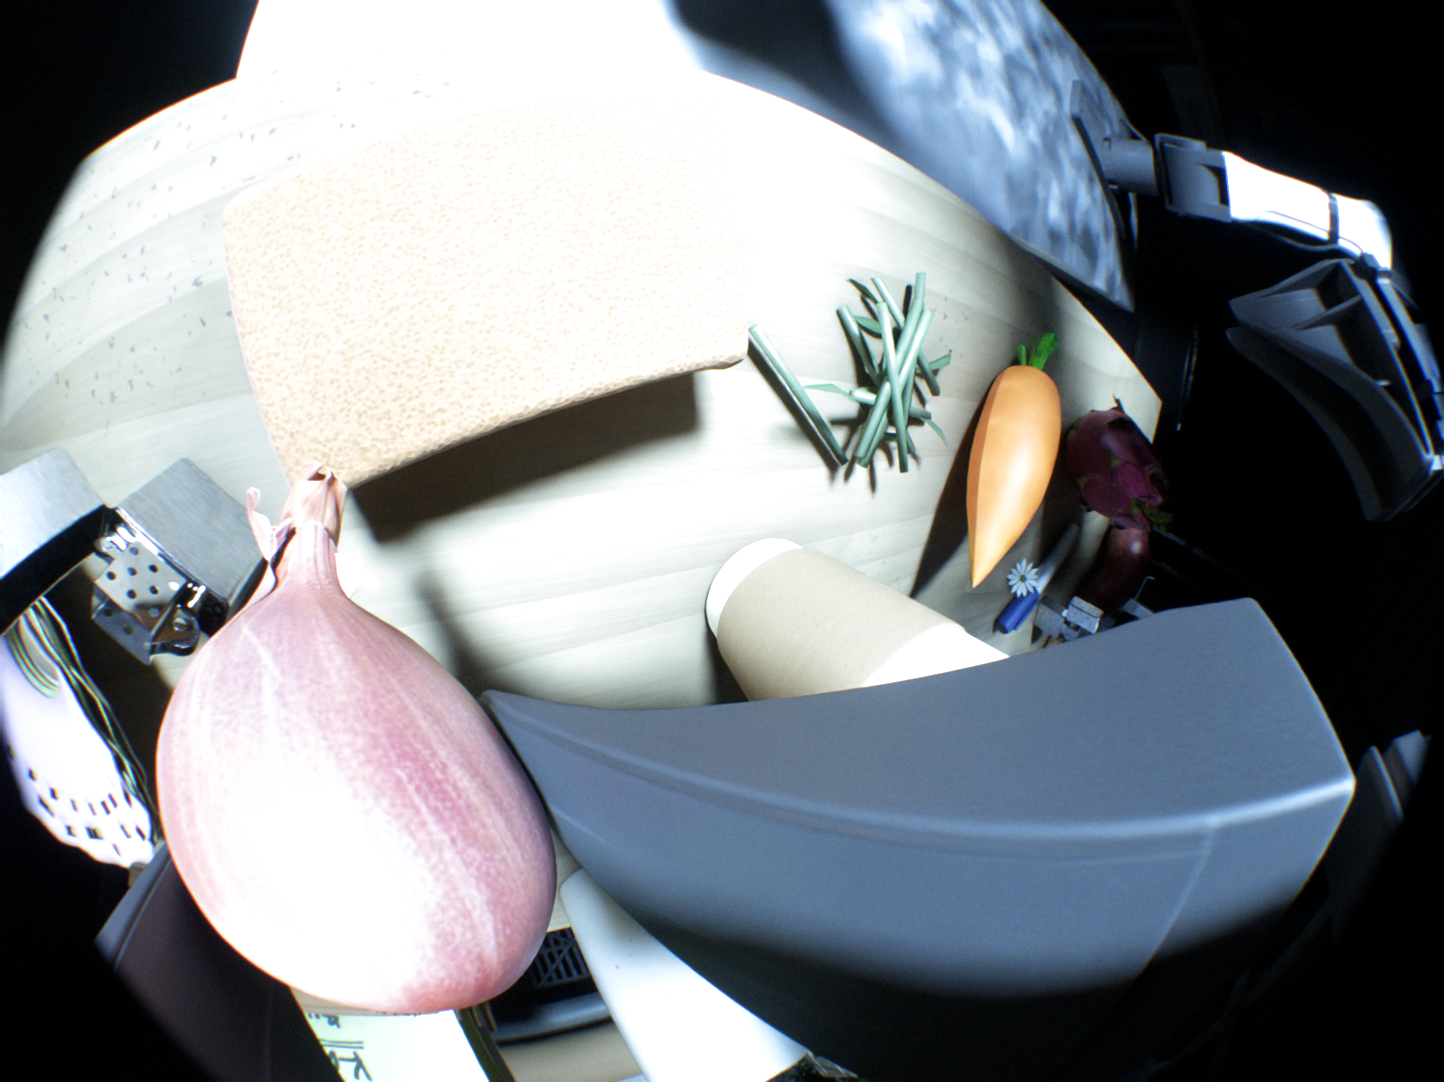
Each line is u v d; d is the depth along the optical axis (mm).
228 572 57
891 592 120
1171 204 192
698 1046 116
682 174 66
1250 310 79
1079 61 161
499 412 72
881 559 203
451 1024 105
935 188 127
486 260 59
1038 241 231
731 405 132
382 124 52
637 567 142
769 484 152
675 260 74
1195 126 331
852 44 116
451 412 68
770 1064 108
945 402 179
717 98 84
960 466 205
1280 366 78
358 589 99
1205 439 3269
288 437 53
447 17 56
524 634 132
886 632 102
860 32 113
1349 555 687
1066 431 265
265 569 81
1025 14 120
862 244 126
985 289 163
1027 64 149
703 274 78
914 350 135
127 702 52
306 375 51
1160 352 990
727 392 130
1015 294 175
